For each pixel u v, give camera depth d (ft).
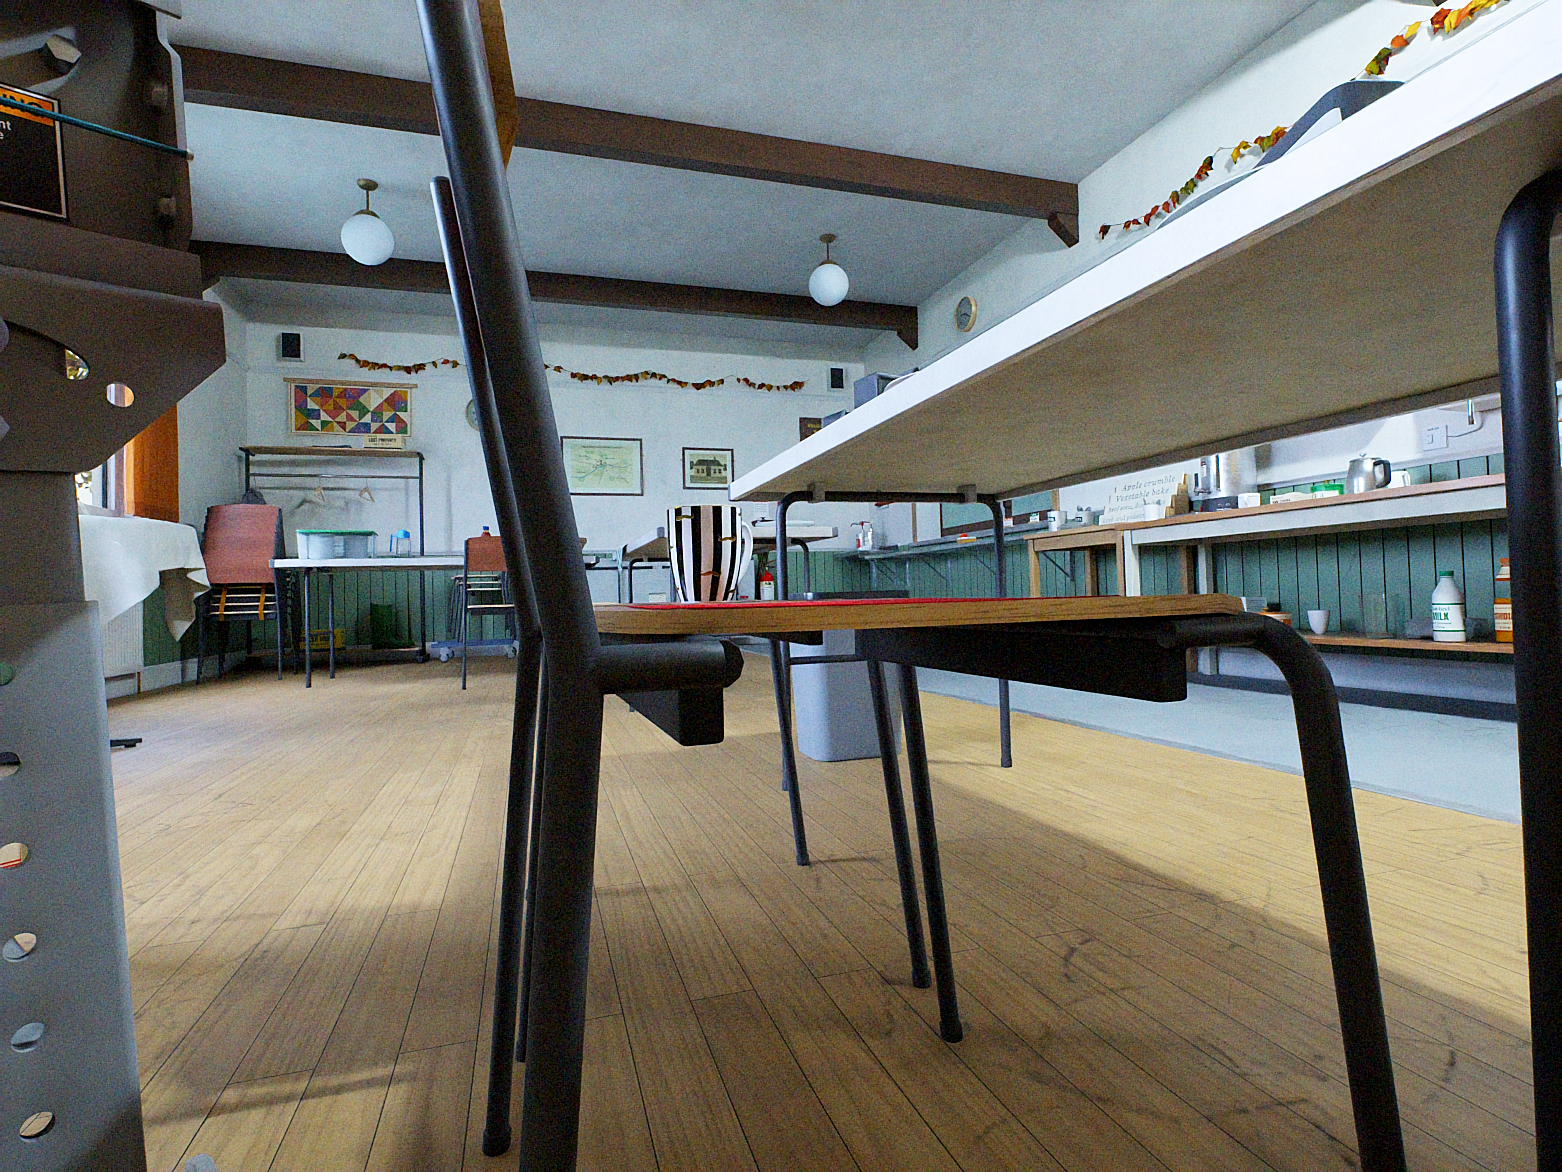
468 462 23.203
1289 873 4.084
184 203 1.495
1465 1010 2.737
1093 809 5.374
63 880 1.233
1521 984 2.899
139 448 14.840
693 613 1.102
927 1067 2.505
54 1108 1.214
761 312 21.916
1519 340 1.541
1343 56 11.130
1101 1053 2.553
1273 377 3.433
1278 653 1.322
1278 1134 2.150
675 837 5.007
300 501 21.851
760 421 25.959
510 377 0.883
